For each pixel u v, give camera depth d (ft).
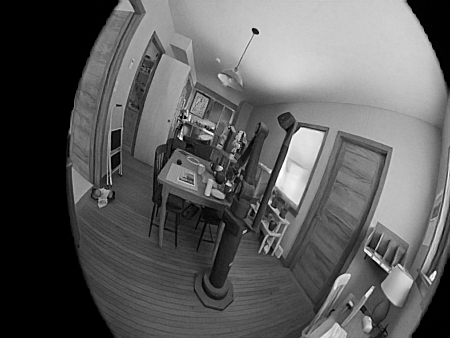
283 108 11.218
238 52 7.028
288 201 8.248
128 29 1.798
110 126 2.920
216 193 4.521
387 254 2.894
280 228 8.055
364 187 4.670
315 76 5.782
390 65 2.218
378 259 2.710
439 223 0.865
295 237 6.916
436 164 1.636
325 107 7.248
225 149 18.400
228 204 4.388
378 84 3.305
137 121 6.409
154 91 6.465
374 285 2.908
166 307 2.209
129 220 3.384
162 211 3.466
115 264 1.752
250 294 4.370
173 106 7.510
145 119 6.644
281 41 4.742
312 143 7.733
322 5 2.249
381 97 3.672
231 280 4.561
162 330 1.579
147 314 1.607
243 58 7.519
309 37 3.763
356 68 3.585
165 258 3.543
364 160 4.921
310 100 8.364
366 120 4.832
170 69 6.596
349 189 5.318
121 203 3.532
